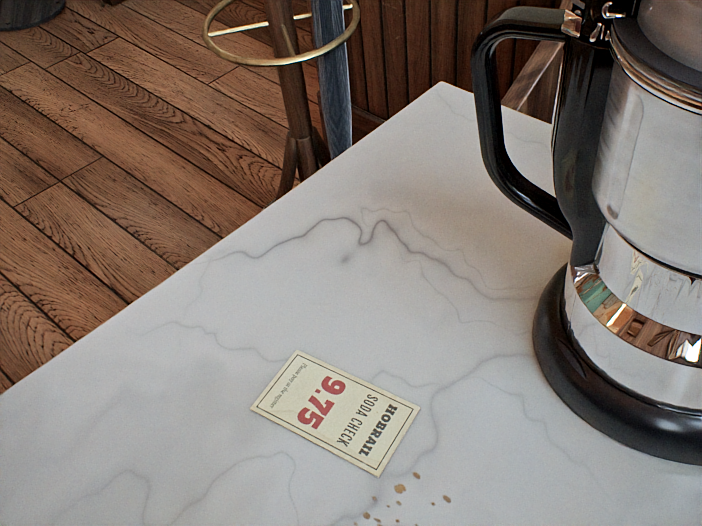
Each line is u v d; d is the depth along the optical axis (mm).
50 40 2517
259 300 606
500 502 468
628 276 438
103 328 602
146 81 2296
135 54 2414
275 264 634
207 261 645
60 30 2560
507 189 495
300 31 2426
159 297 620
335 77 1192
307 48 2348
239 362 564
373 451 498
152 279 1694
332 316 586
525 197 495
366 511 471
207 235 1781
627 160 385
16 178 2007
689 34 325
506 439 497
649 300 435
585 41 383
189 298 616
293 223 668
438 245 630
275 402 533
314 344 568
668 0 330
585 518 457
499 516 462
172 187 1924
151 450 518
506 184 494
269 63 1112
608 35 371
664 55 340
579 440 492
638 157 373
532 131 727
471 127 742
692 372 438
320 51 1119
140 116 2166
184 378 558
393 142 738
